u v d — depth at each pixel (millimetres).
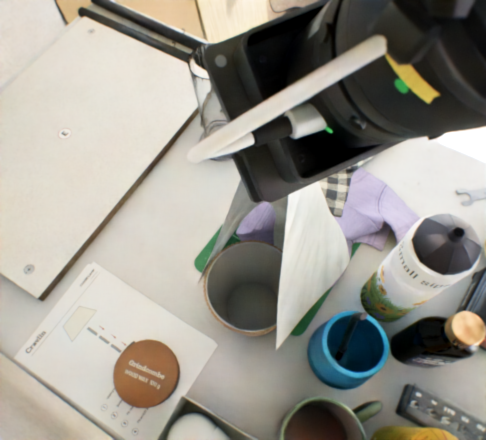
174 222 596
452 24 83
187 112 659
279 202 571
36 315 545
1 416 429
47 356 522
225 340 524
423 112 105
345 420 434
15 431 415
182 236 587
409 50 81
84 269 569
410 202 598
